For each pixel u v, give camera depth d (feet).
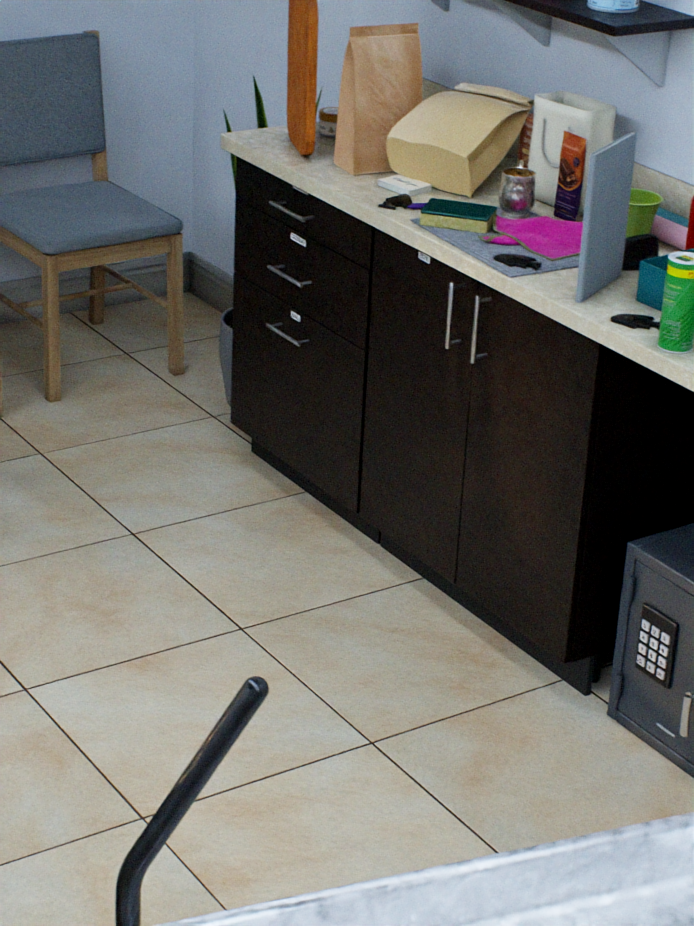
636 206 13.442
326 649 14.239
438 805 12.520
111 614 14.550
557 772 12.930
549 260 13.327
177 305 18.521
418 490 14.689
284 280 15.747
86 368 18.865
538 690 13.861
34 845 11.929
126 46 19.441
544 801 12.619
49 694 13.498
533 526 13.536
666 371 11.830
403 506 14.914
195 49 19.856
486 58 15.819
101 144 19.028
